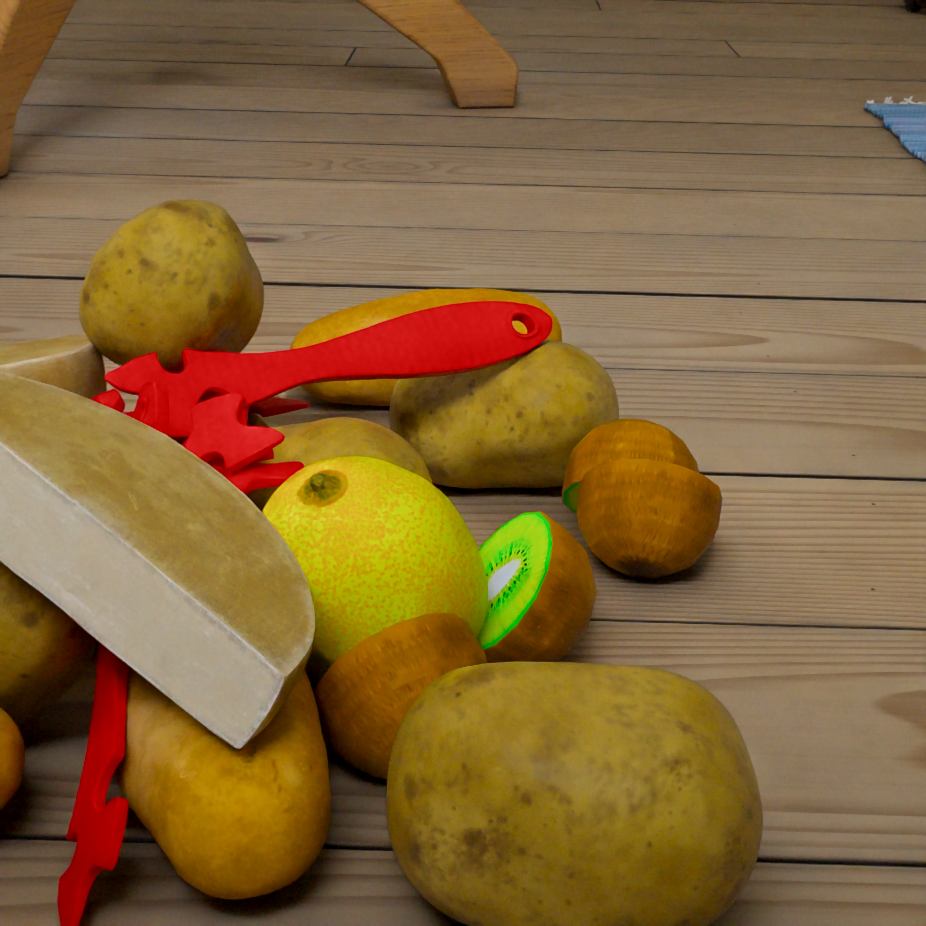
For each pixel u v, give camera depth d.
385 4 1.517
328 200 1.209
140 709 0.453
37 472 0.432
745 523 0.685
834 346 0.915
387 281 1.013
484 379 0.681
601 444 0.637
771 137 1.478
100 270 0.594
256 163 1.323
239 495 0.485
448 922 0.437
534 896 0.401
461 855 0.405
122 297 0.591
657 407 0.813
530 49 1.960
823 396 0.834
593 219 1.173
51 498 0.432
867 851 0.471
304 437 0.588
